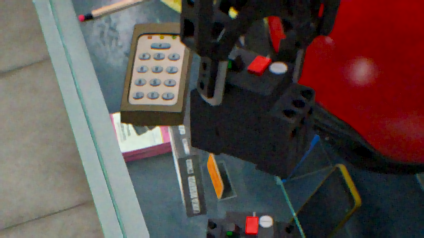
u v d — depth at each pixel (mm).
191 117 764
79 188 2196
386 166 967
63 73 1159
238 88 714
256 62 726
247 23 679
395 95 841
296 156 749
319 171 1545
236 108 728
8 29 2463
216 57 689
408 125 861
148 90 1098
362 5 825
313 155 1561
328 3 715
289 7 699
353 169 1537
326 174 1540
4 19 2481
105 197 1065
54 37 1189
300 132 735
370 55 831
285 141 722
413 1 808
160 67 1110
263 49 923
